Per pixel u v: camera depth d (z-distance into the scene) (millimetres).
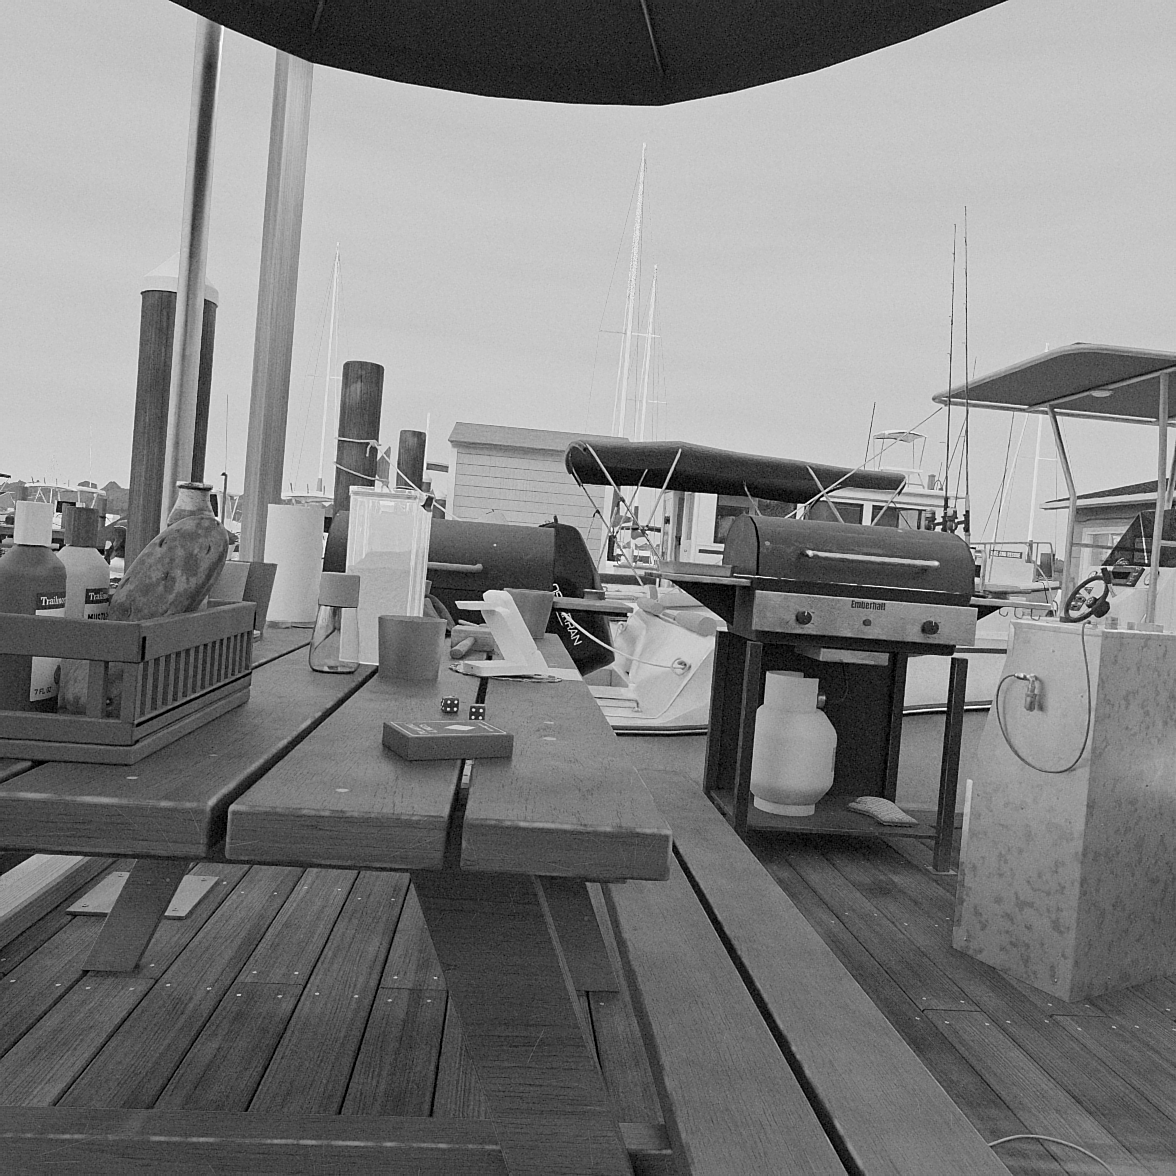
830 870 2891
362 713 931
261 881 2413
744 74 2257
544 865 601
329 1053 1632
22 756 648
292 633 1644
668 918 1232
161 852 581
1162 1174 1479
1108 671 2081
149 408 3341
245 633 923
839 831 2936
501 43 2328
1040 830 2162
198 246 2202
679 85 2380
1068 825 2104
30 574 688
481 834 597
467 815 605
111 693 674
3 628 645
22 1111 780
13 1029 1627
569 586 4735
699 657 3888
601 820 616
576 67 2393
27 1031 1634
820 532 2953
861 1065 897
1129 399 5509
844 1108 822
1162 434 4763
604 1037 1764
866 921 2481
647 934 1173
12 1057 1542
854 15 2071
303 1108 1469
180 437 2206
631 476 8978
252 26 2218
